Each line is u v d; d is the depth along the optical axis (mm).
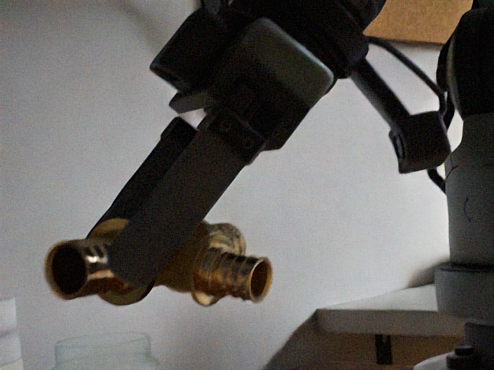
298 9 413
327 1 415
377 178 1100
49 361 781
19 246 767
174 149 463
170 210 387
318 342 1012
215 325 910
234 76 397
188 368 884
